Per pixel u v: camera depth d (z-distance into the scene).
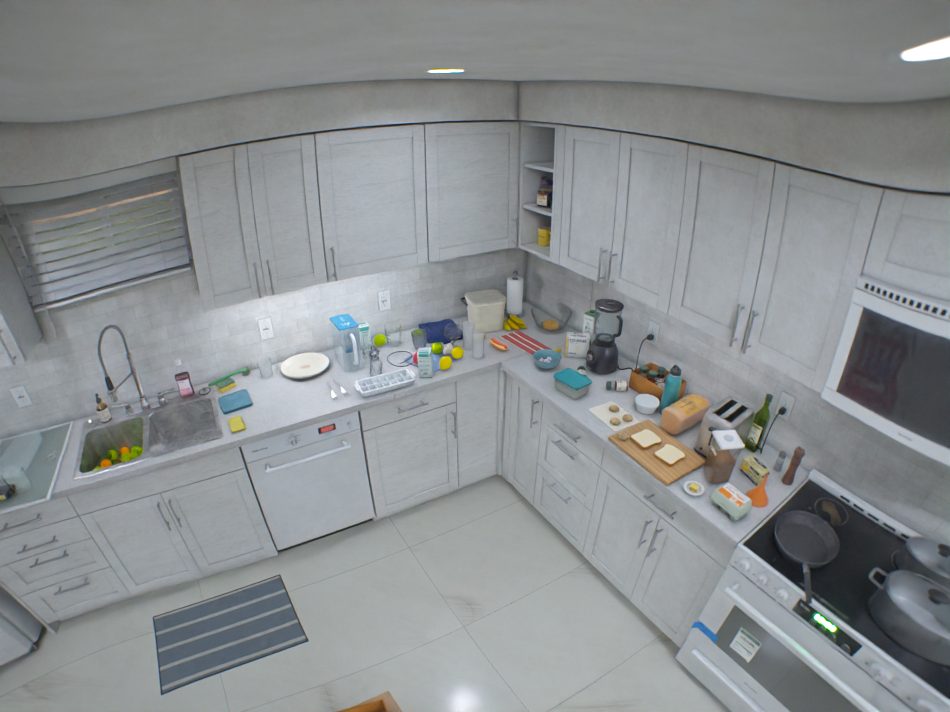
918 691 1.056
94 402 2.193
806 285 1.418
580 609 2.324
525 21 0.591
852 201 1.185
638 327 2.603
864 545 1.431
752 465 1.810
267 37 0.580
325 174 2.113
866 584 1.291
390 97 2.055
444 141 2.341
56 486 1.714
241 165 1.898
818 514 1.600
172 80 0.852
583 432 2.280
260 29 0.515
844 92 0.887
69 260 1.850
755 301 1.615
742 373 2.079
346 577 2.511
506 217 2.718
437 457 2.833
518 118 2.417
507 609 2.346
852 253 1.231
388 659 2.077
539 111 2.265
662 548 1.975
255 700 1.801
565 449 2.455
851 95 0.924
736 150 1.456
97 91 0.805
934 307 1.016
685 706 1.766
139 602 2.178
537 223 2.804
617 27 0.579
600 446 2.194
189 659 1.931
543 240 2.772
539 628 2.236
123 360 2.214
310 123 1.931
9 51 0.486
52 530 1.759
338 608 2.327
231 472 2.180
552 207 2.474
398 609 2.342
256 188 1.978
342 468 2.514
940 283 1.034
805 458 1.844
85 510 1.819
